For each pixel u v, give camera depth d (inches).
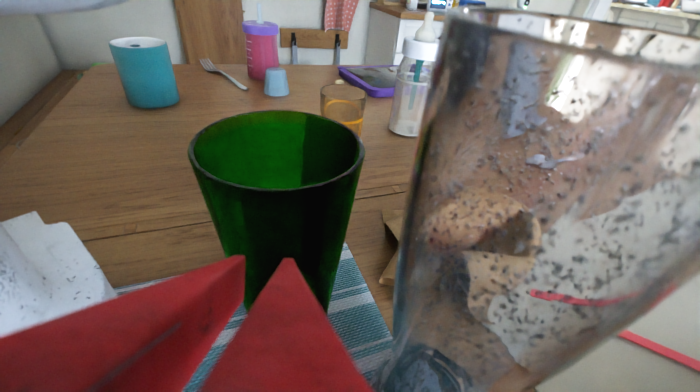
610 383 9.18
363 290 10.89
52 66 55.98
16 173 14.31
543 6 88.10
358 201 15.14
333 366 1.99
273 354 2.08
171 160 16.39
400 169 17.93
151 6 58.49
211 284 3.49
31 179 14.08
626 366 9.65
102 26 57.71
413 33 64.25
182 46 63.83
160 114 20.56
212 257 11.56
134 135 18.07
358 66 32.48
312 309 2.88
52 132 17.46
